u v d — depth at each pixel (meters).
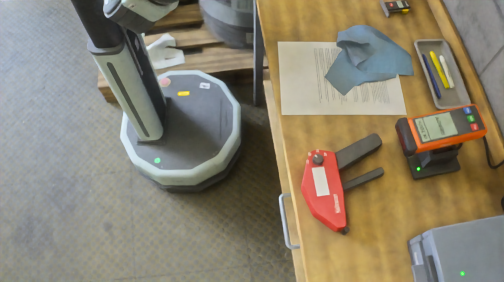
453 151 0.795
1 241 1.673
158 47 1.887
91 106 1.962
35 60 2.086
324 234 0.788
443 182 0.832
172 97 1.697
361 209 0.809
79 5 0.905
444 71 0.941
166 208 1.751
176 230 1.711
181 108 1.675
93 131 1.904
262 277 1.632
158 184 1.689
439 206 0.810
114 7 0.699
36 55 2.101
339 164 0.814
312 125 0.887
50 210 1.738
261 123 1.923
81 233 1.698
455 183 0.831
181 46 1.935
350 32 0.975
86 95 1.989
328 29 1.000
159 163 1.574
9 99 1.983
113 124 1.920
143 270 1.638
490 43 0.824
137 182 1.799
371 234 0.787
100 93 1.993
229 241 1.694
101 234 1.698
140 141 1.595
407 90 0.927
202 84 1.723
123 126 1.644
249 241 1.694
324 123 0.889
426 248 0.693
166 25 2.000
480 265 0.645
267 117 1.936
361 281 0.749
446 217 0.800
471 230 0.671
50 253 1.657
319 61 0.957
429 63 0.956
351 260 0.766
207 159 1.582
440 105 0.907
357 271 0.757
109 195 1.772
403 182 0.832
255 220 1.732
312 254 0.772
